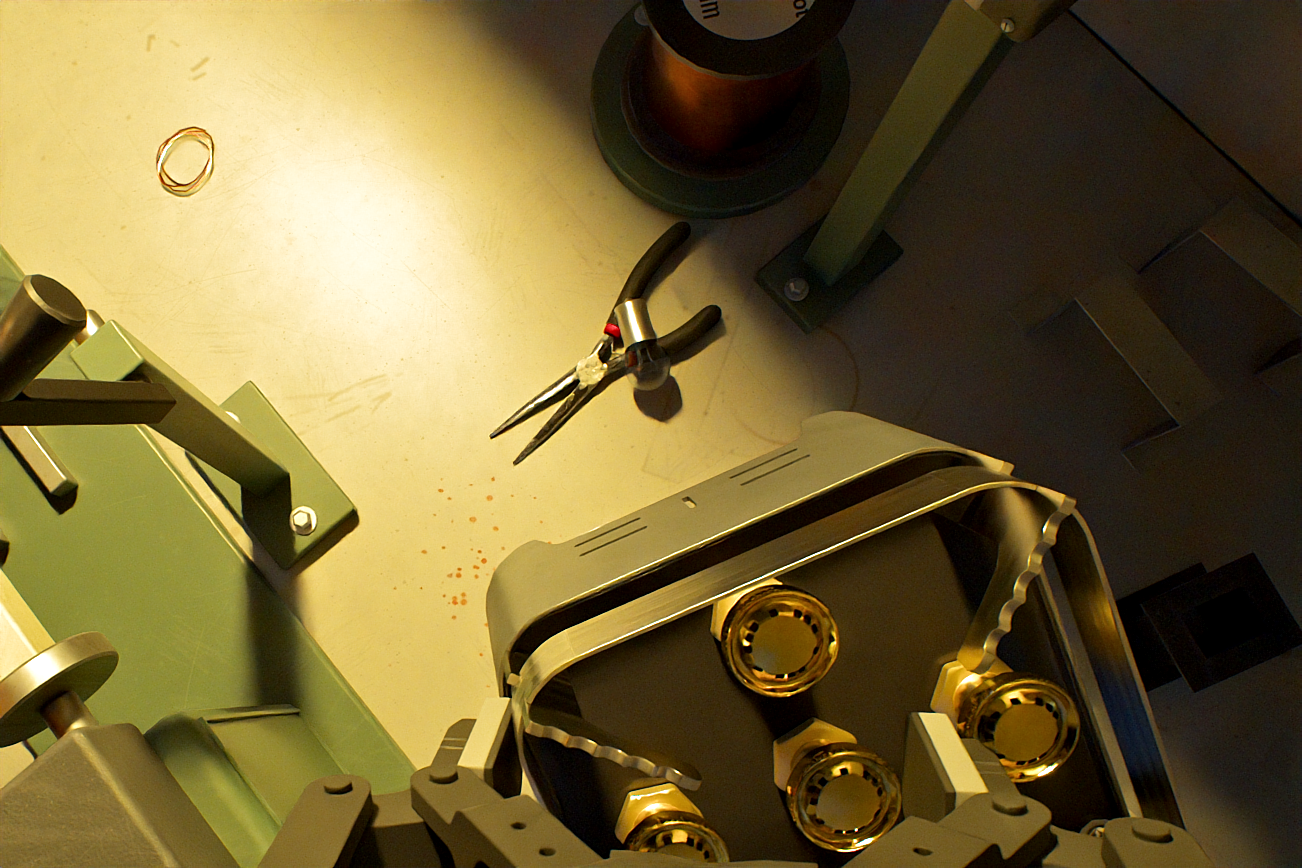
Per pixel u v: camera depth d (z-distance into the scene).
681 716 0.253
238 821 0.392
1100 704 0.538
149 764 0.381
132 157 0.641
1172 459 0.547
